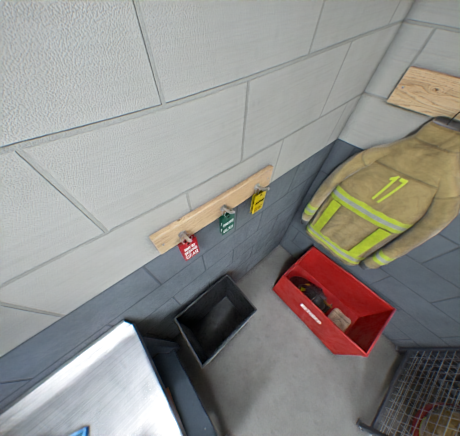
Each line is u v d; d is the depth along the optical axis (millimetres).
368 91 831
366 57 669
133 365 700
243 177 632
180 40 284
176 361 1245
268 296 1702
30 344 491
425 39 663
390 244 966
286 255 1942
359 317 1609
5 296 365
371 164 838
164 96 314
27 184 276
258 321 1586
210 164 484
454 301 1032
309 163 976
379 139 886
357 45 589
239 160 556
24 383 582
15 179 265
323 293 1587
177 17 267
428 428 1006
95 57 240
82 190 325
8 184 264
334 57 550
